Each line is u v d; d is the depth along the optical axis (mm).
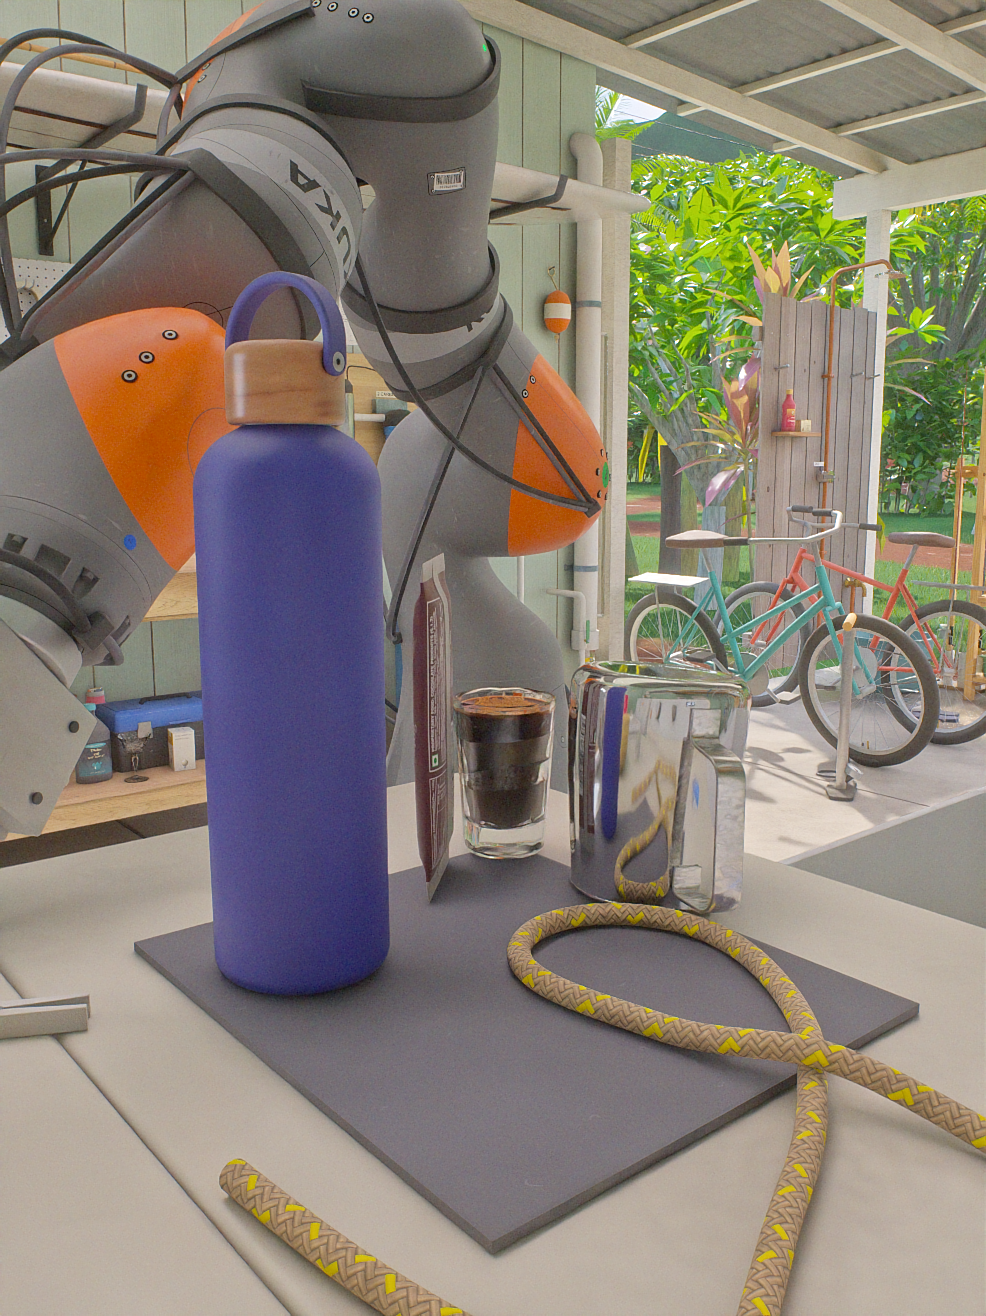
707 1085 379
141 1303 283
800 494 5701
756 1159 345
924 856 898
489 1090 376
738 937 475
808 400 5647
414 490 1106
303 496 406
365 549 427
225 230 654
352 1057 397
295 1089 385
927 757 4454
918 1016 435
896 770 4262
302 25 773
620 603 4964
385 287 914
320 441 415
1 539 526
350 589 422
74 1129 360
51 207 3338
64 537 533
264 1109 372
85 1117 367
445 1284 291
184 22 3515
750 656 4719
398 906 536
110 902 552
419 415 1119
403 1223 315
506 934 504
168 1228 312
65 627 544
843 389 5821
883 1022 421
